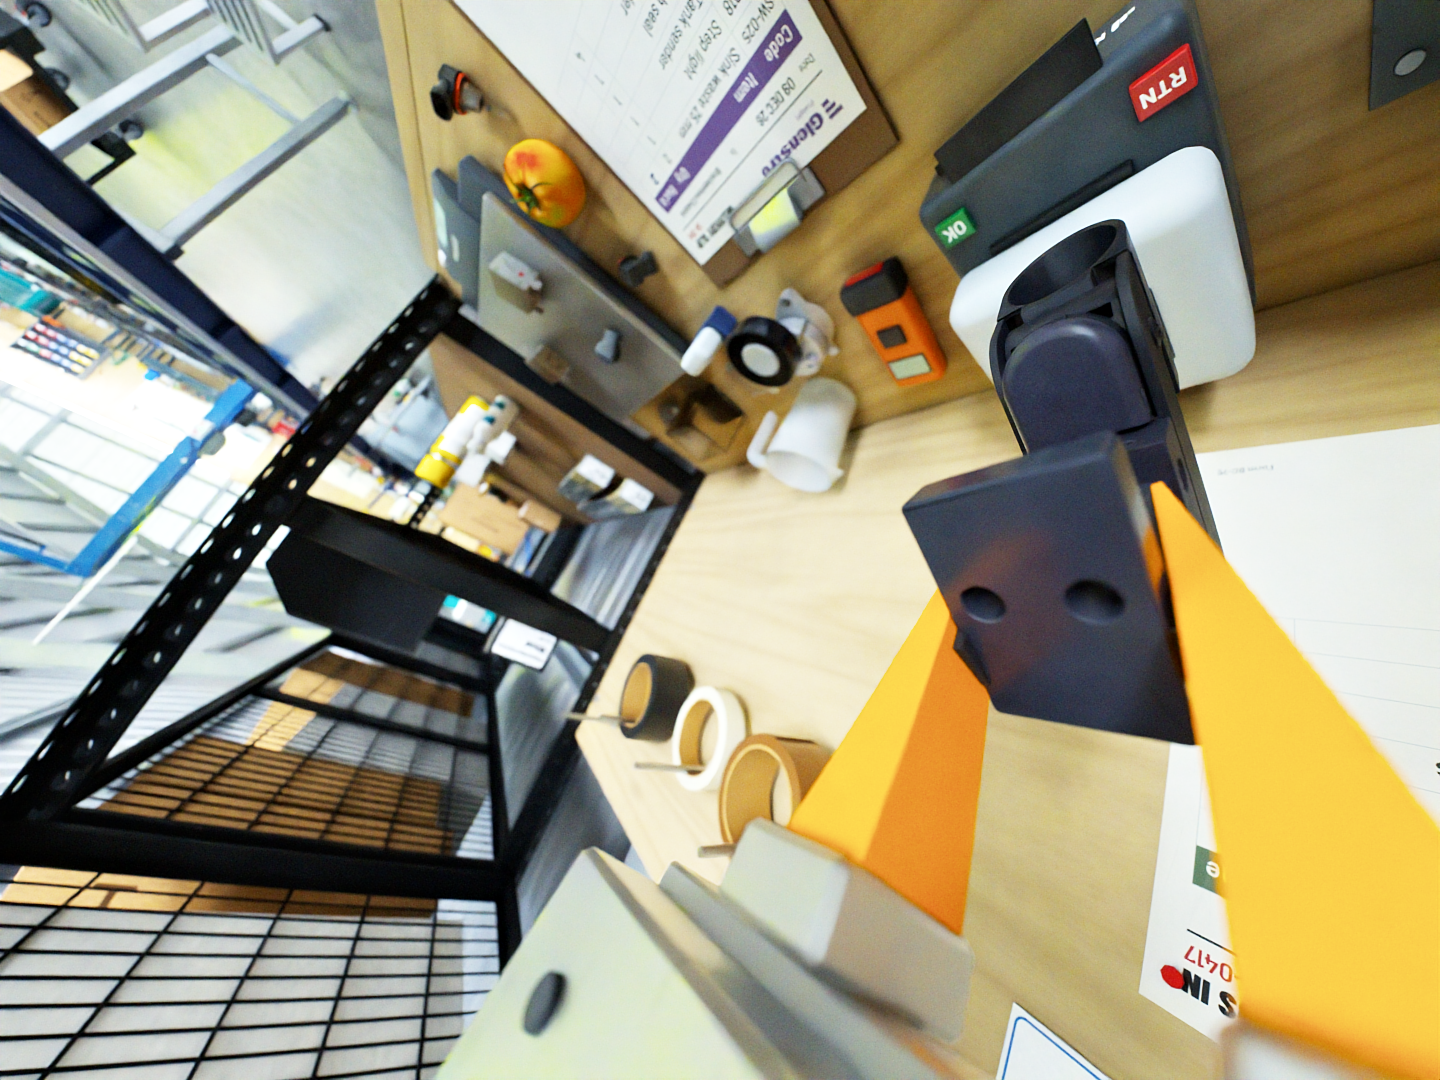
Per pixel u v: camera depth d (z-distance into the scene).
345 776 0.788
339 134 1.528
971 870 0.227
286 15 1.156
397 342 0.604
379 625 0.647
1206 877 0.163
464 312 2.473
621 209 0.388
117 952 0.363
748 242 0.363
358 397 0.592
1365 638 0.161
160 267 1.153
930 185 0.249
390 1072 0.383
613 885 0.057
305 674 1.096
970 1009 0.195
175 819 0.526
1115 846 0.189
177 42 1.381
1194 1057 0.141
